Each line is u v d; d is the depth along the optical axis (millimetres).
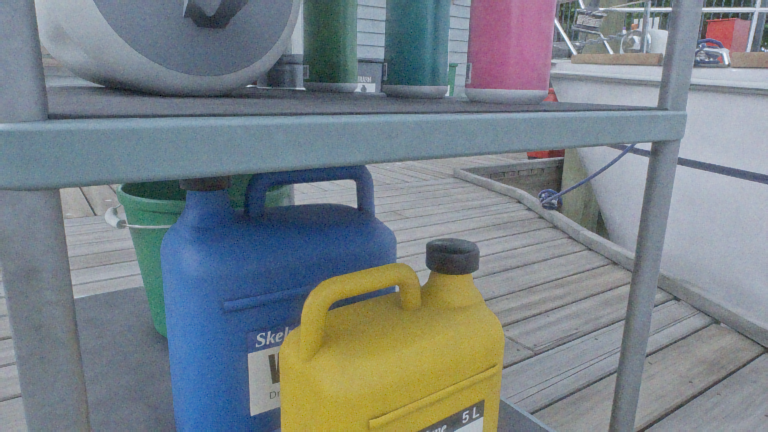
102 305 1018
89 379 769
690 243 1967
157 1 393
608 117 418
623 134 436
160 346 869
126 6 390
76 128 212
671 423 976
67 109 248
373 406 421
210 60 434
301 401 449
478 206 2690
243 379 560
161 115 240
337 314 502
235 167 253
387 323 480
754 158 1658
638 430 962
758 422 986
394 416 431
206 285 522
